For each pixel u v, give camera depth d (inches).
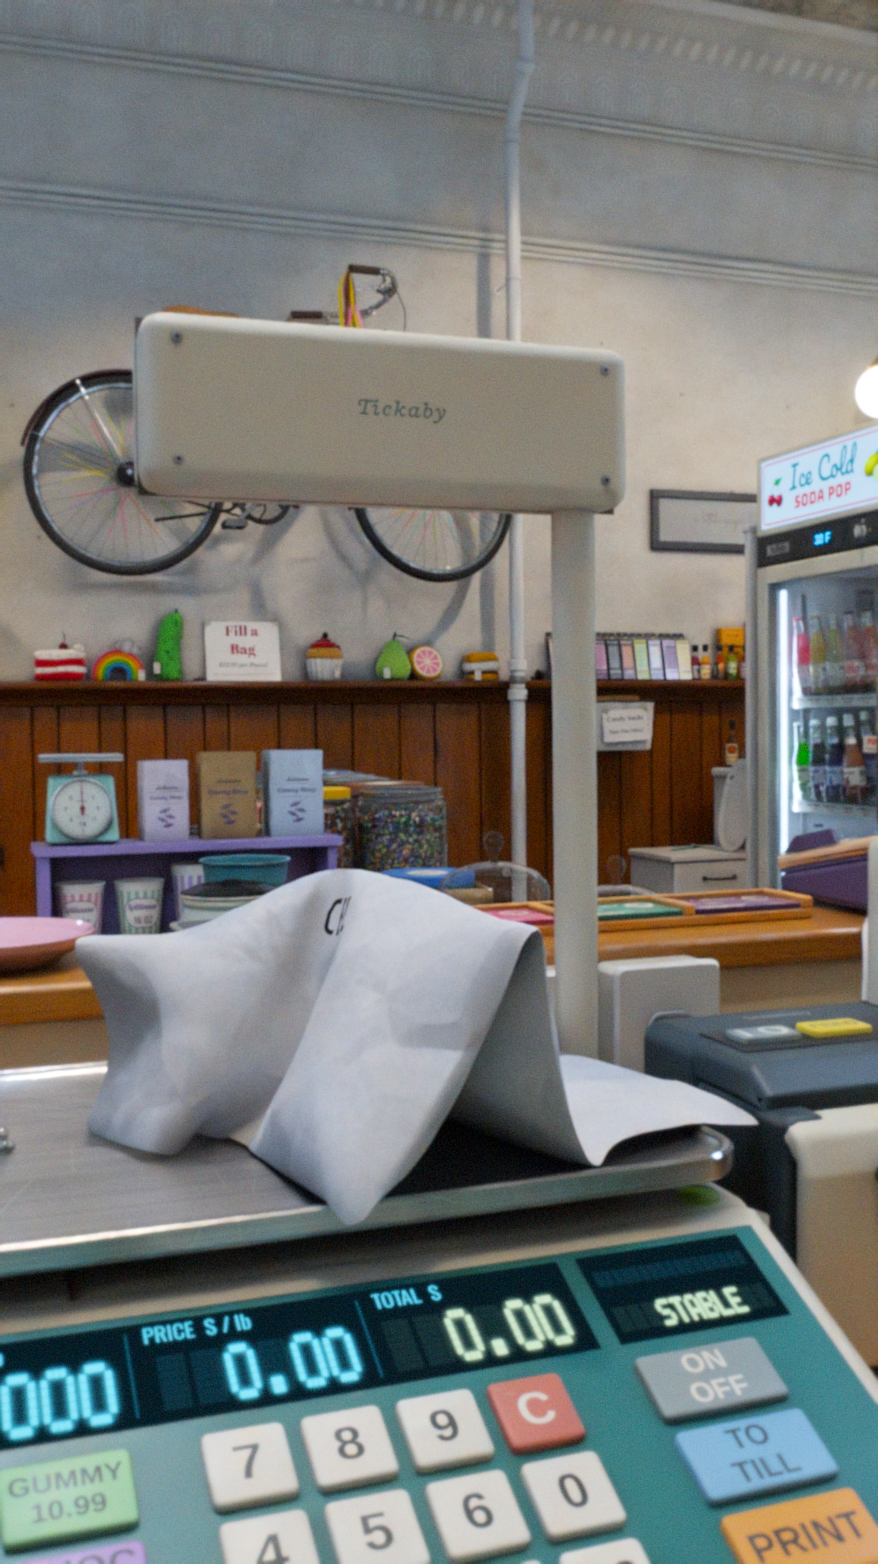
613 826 220.68
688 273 222.18
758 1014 27.57
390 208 206.06
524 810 208.64
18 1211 18.94
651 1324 18.63
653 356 221.17
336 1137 18.57
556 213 214.85
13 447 189.66
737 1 205.37
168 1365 17.05
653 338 221.07
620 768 220.88
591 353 27.13
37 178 189.40
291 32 197.99
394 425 25.80
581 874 27.87
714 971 35.37
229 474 24.86
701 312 223.74
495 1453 16.50
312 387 25.27
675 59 215.21
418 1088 18.53
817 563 157.43
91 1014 31.59
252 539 200.98
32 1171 20.66
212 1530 15.14
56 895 101.62
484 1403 17.14
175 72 194.96
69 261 191.20
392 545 195.03
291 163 200.93
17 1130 22.78
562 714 27.82
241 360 24.82
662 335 221.57
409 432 25.90
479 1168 20.60
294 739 203.14
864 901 40.22
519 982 19.55
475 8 201.94
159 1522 15.15
